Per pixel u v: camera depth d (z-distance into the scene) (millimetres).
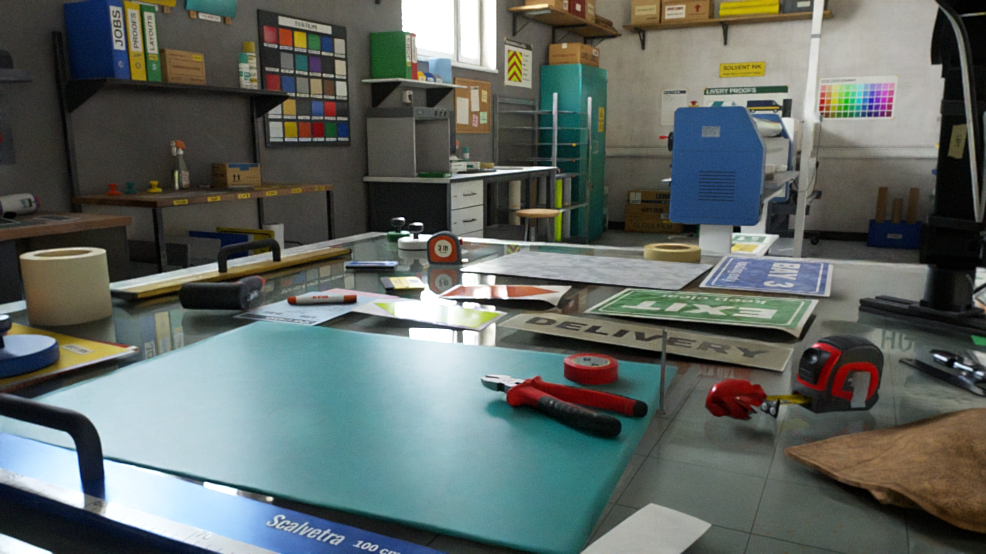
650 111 9205
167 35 3756
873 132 8174
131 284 1435
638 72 9182
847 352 732
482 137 6937
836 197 8457
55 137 3284
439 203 5136
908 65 7914
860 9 8014
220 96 4098
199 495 554
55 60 3226
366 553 476
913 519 563
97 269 1144
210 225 4075
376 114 5180
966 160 984
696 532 523
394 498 577
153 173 3755
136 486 569
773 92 8545
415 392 817
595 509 559
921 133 7975
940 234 1036
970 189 994
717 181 4349
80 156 3397
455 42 6613
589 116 7654
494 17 6945
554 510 557
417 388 830
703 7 8340
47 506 547
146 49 3297
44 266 1098
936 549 522
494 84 7057
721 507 583
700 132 4341
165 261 3181
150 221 3727
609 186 9614
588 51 8108
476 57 6995
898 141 8084
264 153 4437
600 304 1234
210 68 4018
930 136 7944
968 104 937
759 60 8549
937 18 953
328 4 4830
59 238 3090
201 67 3643
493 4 6926
